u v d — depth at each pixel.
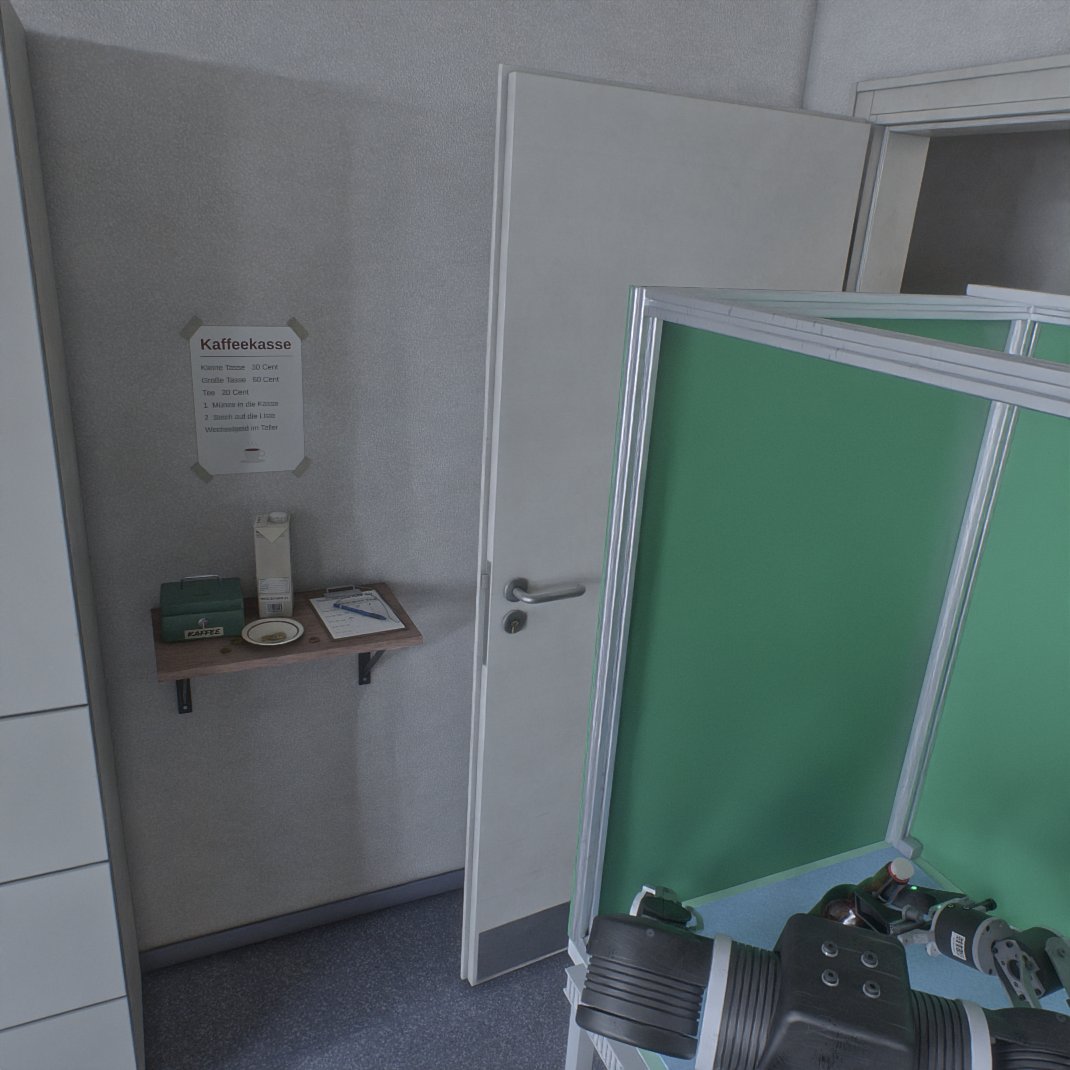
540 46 1.769
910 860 1.584
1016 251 3.230
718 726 1.349
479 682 1.859
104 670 1.834
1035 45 1.538
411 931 2.284
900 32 1.792
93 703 1.444
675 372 1.098
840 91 1.951
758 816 1.463
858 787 1.549
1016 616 1.378
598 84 1.514
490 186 1.824
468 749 2.300
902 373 0.682
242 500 1.833
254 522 1.859
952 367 0.648
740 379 1.142
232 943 2.186
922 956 1.374
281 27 1.573
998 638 1.411
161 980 2.096
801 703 1.410
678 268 1.718
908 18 1.772
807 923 0.721
